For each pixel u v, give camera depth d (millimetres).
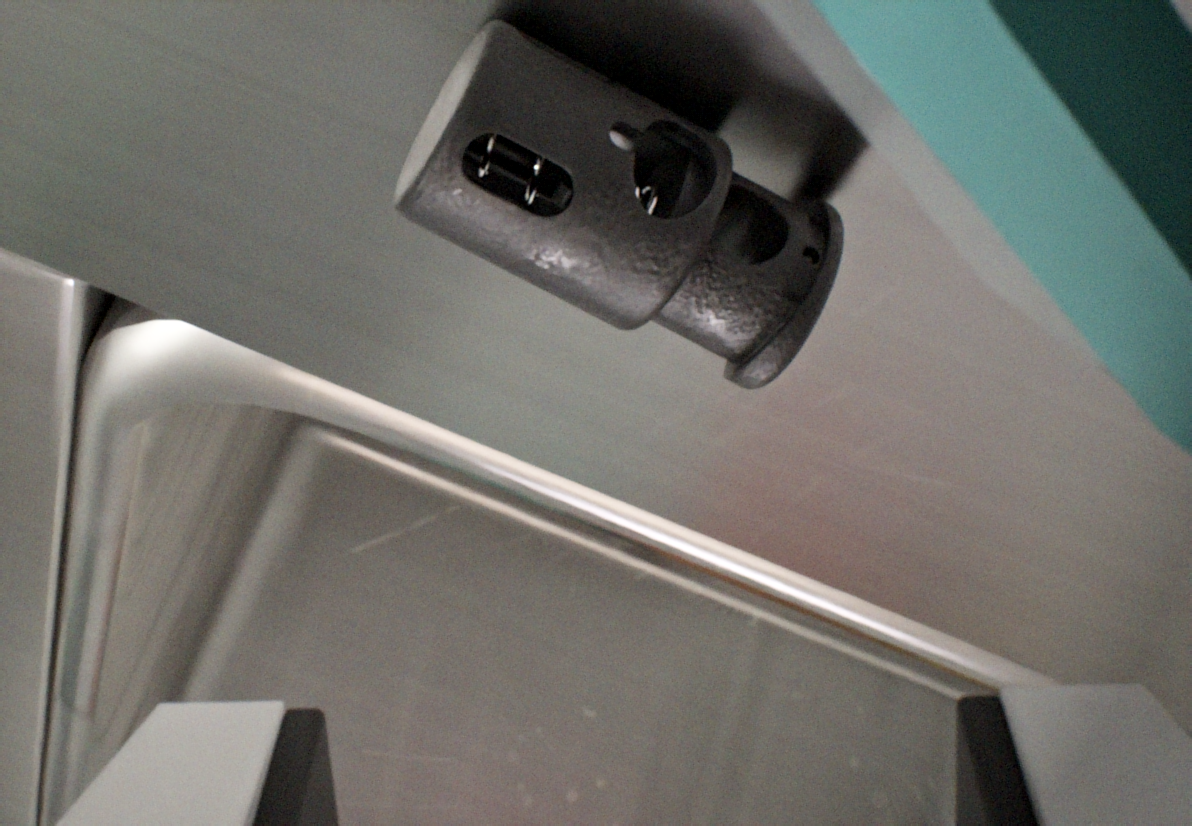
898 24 55
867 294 179
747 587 235
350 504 646
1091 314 63
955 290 174
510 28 160
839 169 166
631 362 203
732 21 156
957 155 59
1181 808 80
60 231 222
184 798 88
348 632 626
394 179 191
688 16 157
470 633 632
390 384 224
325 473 650
